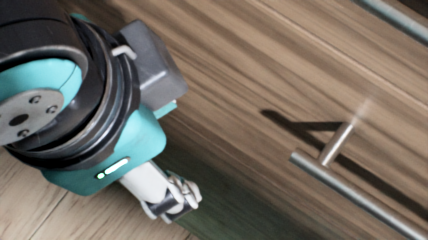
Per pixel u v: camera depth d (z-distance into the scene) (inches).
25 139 20.01
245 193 36.37
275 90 28.79
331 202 32.45
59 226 49.60
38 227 49.66
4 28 17.66
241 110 31.18
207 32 28.56
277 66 27.63
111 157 22.09
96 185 22.99
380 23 23.12
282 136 30.85
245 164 34.47
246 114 31.19
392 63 24.10
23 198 50.09
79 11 32.78
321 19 24.48
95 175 22.46
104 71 21.02
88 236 49.43
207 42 29.04
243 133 32.42
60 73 18.18
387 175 28.68
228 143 33.78
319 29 24.89
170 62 22.74
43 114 18.80
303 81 27.40
